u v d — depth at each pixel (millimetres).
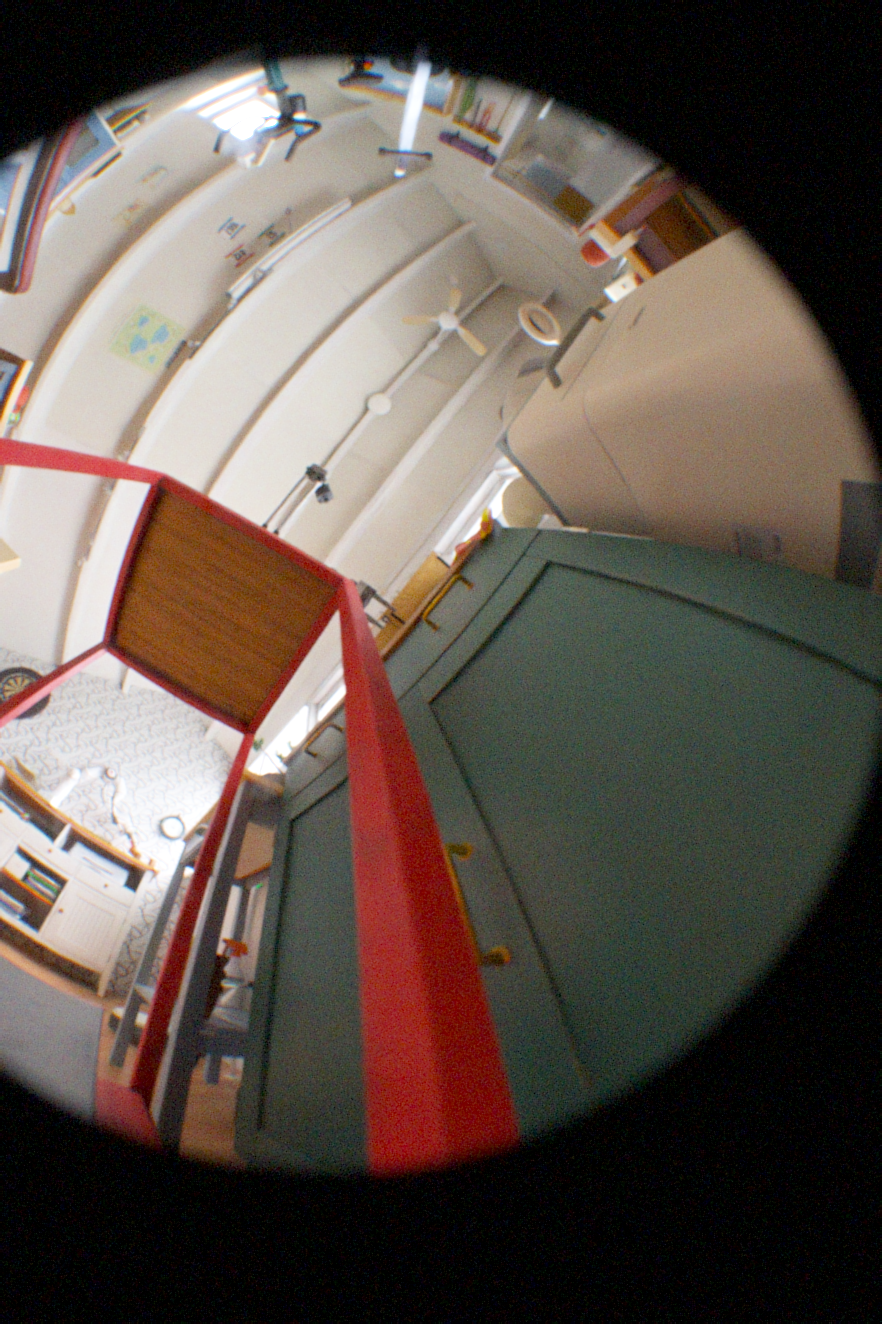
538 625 277
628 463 171
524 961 75
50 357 856
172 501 502
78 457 247
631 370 107
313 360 1735
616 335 134
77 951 501
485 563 440
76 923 638
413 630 539
